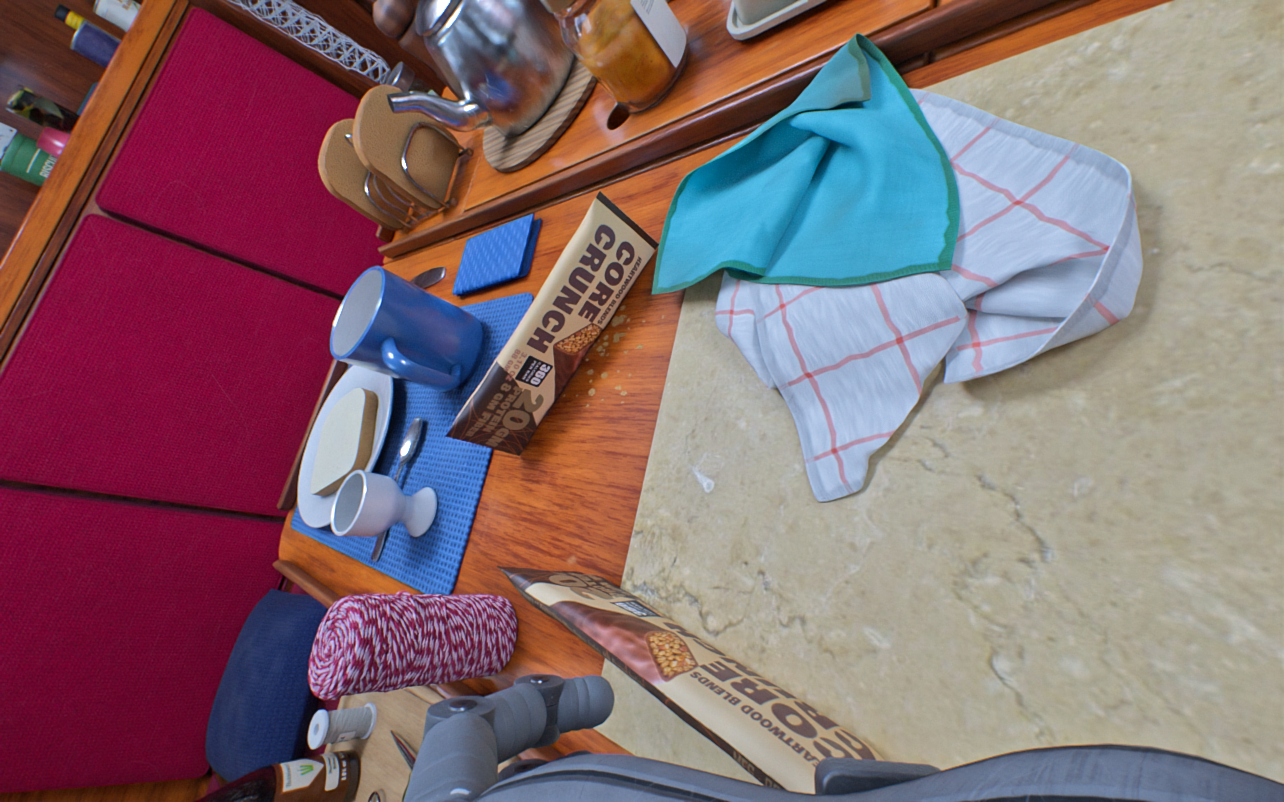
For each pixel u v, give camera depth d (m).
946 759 0.174
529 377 0.336
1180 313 0.172
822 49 0.312
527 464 0.367
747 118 0.324
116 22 1.240
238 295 1.249
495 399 0.331
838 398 0.230
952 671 0.179
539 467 0.358
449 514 0.404
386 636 0.260
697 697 0.173
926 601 0.190
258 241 1.279
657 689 0.182
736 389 0.270
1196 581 0.152
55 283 1.086
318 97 1.372
